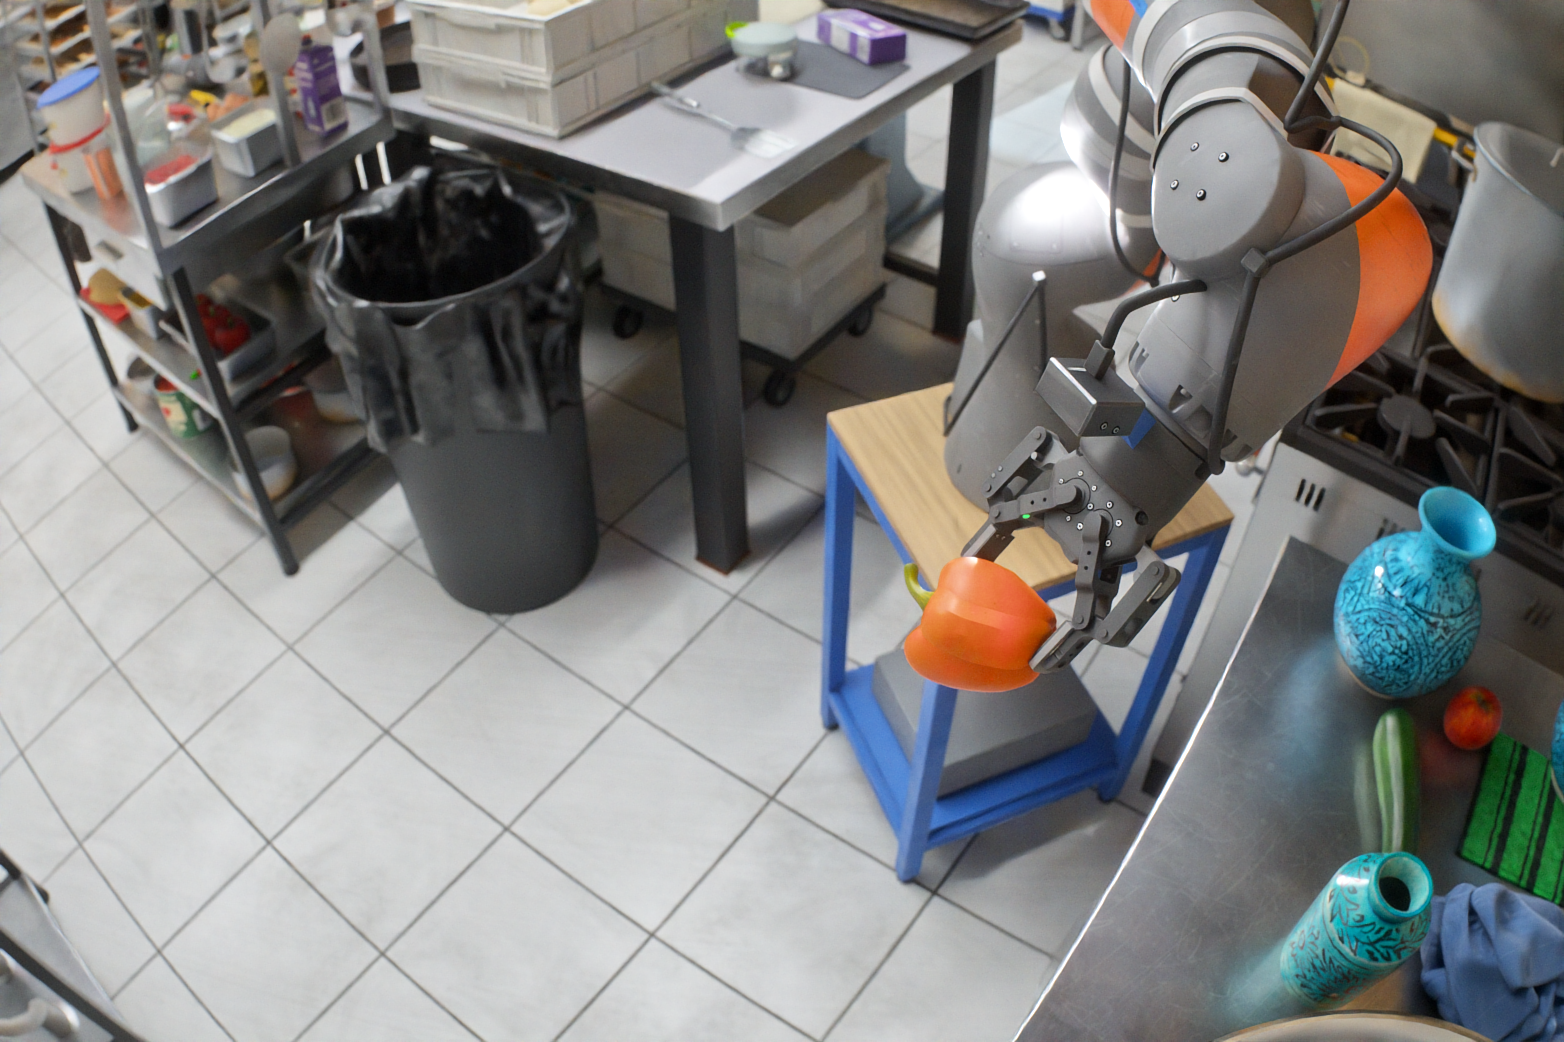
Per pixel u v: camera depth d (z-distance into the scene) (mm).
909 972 1716
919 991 1690
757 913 1800
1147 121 939
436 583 2325
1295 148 544
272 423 2453
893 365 2831
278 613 2261
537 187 1955
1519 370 1313
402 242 1968
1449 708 941
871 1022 1653
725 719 2086
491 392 1814
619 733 2063
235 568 2354
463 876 1838
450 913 1784
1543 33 1559
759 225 2368
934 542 1379
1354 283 525
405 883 1821
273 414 2477
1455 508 907
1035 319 1216
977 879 1837
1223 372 558
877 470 1470
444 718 2080
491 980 1696
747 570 2349
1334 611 1007
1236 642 1579
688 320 1911
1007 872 1844
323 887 1802
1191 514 1408
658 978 1712
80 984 1479
